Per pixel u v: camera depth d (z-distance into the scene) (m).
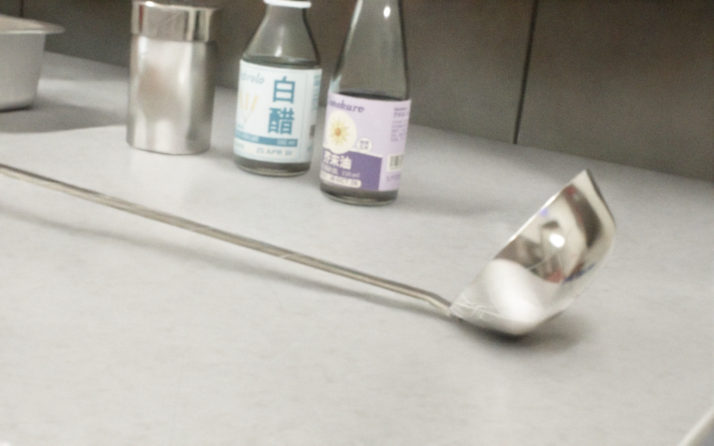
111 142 0.828
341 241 0.632
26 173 0.602
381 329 0.499
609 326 0.536
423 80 1.053
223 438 0.380
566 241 0.465
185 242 0.599
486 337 0.503
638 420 0.431
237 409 0.403
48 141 0.809
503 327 0.485
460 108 1.039
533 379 0.461
